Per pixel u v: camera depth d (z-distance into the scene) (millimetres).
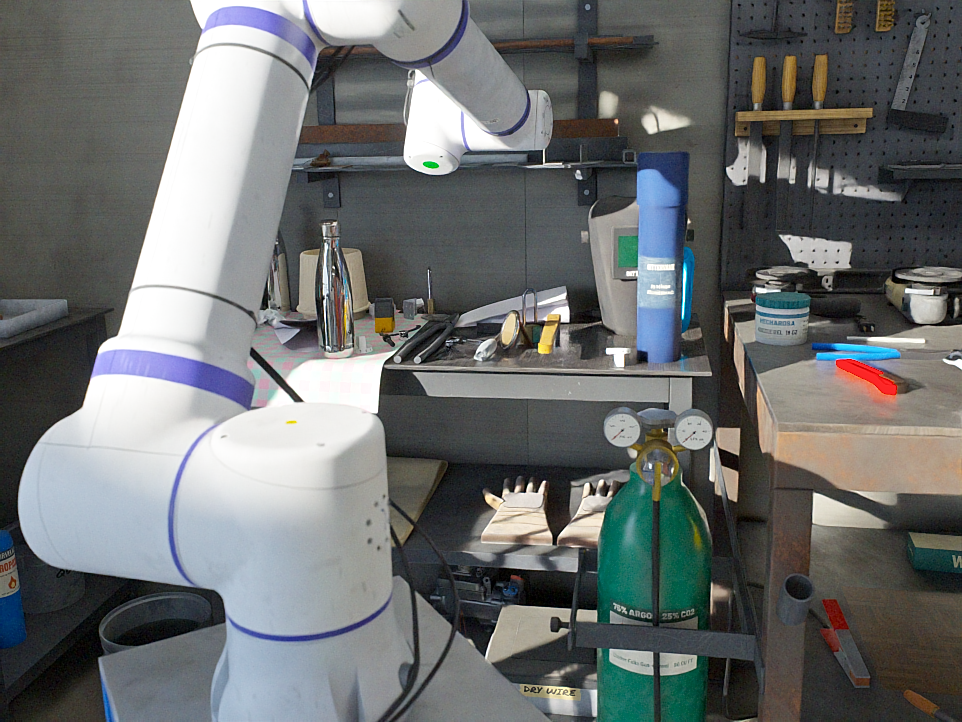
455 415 2304
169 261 946
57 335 2165
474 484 2161
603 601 1477
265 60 1025
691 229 1940
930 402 1260
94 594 2409
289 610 823
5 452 2554
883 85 1943
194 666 992
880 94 1948
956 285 1977
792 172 2014
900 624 1759
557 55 2058
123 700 937
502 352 1797
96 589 2435
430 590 2433
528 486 2087
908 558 2017
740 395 2098
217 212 965
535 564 1804
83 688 2321
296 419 877
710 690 2246
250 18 1033
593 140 2027
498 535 1842
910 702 1512
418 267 2229
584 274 2164
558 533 1894
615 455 2258
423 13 1057
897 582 1916
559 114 2087
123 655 1017
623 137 2016
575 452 2273
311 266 2075
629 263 1843
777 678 1280
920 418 1195
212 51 1027
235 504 814
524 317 1849
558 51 2013
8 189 2363
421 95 1636
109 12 2208
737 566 1567
